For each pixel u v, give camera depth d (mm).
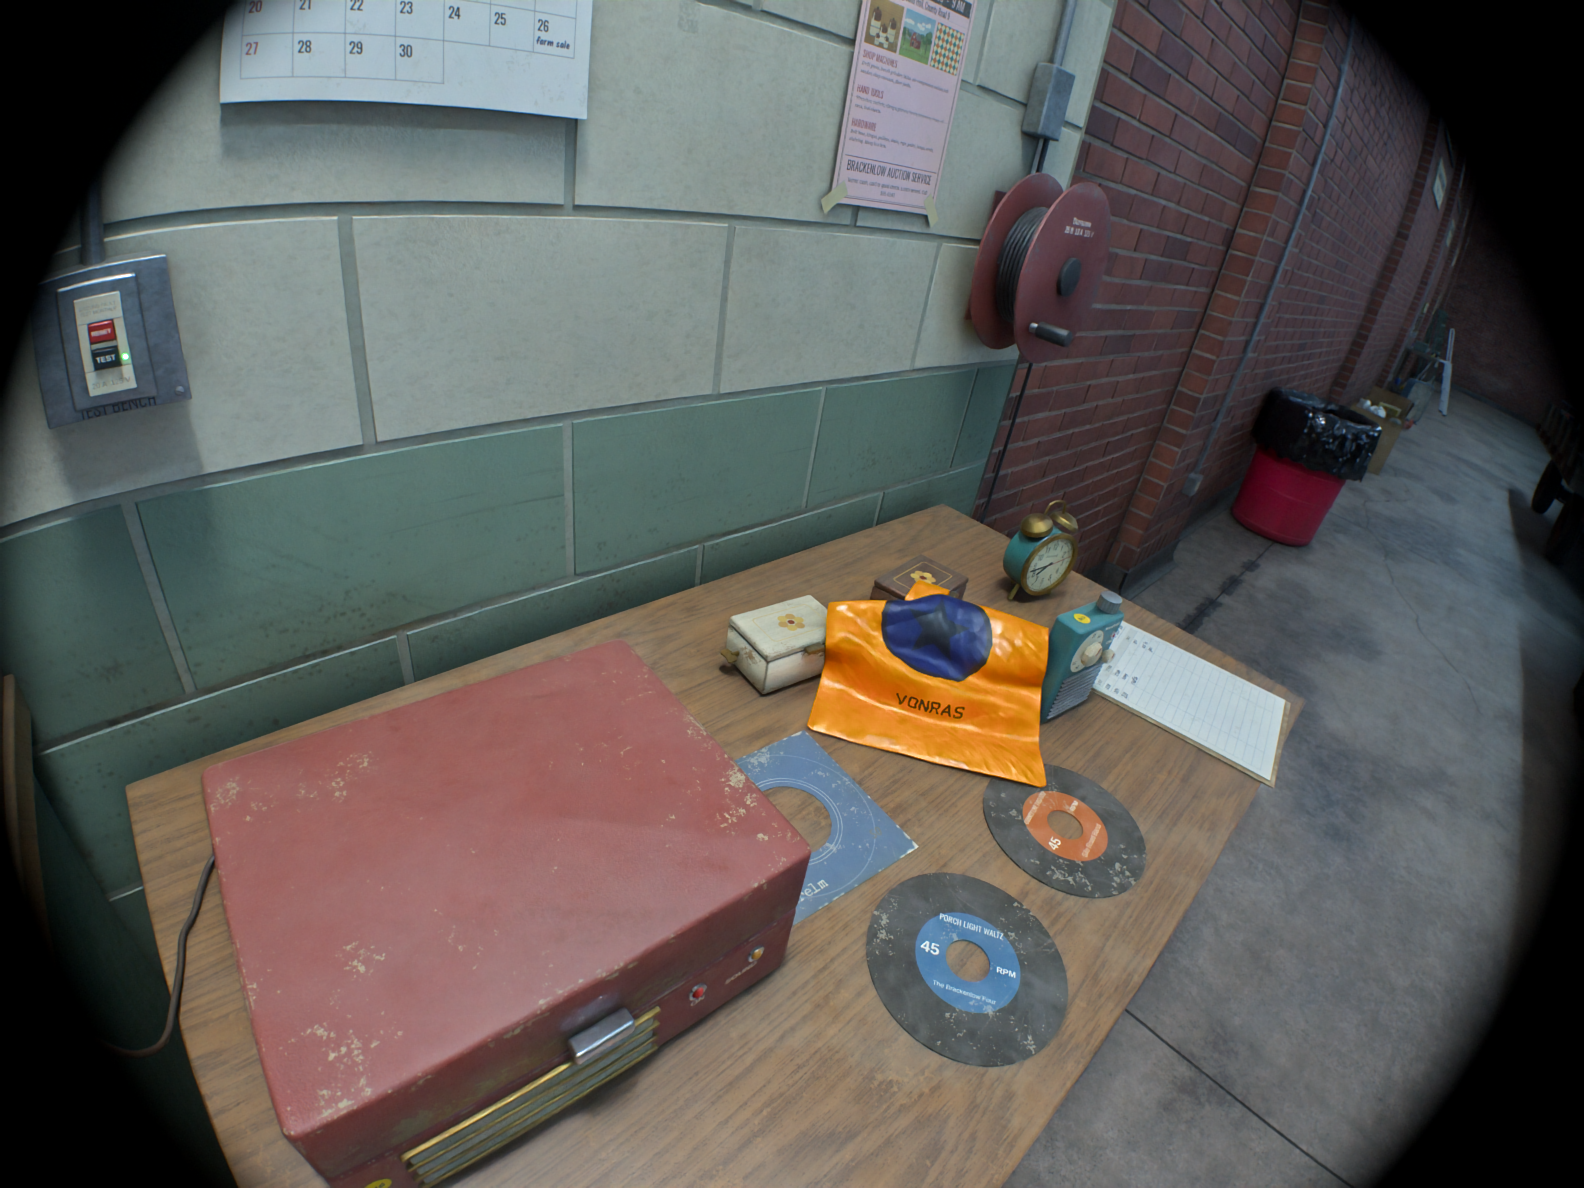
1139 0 1219
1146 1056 1272
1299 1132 1152
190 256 454
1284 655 2651
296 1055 309
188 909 494
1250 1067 1265
